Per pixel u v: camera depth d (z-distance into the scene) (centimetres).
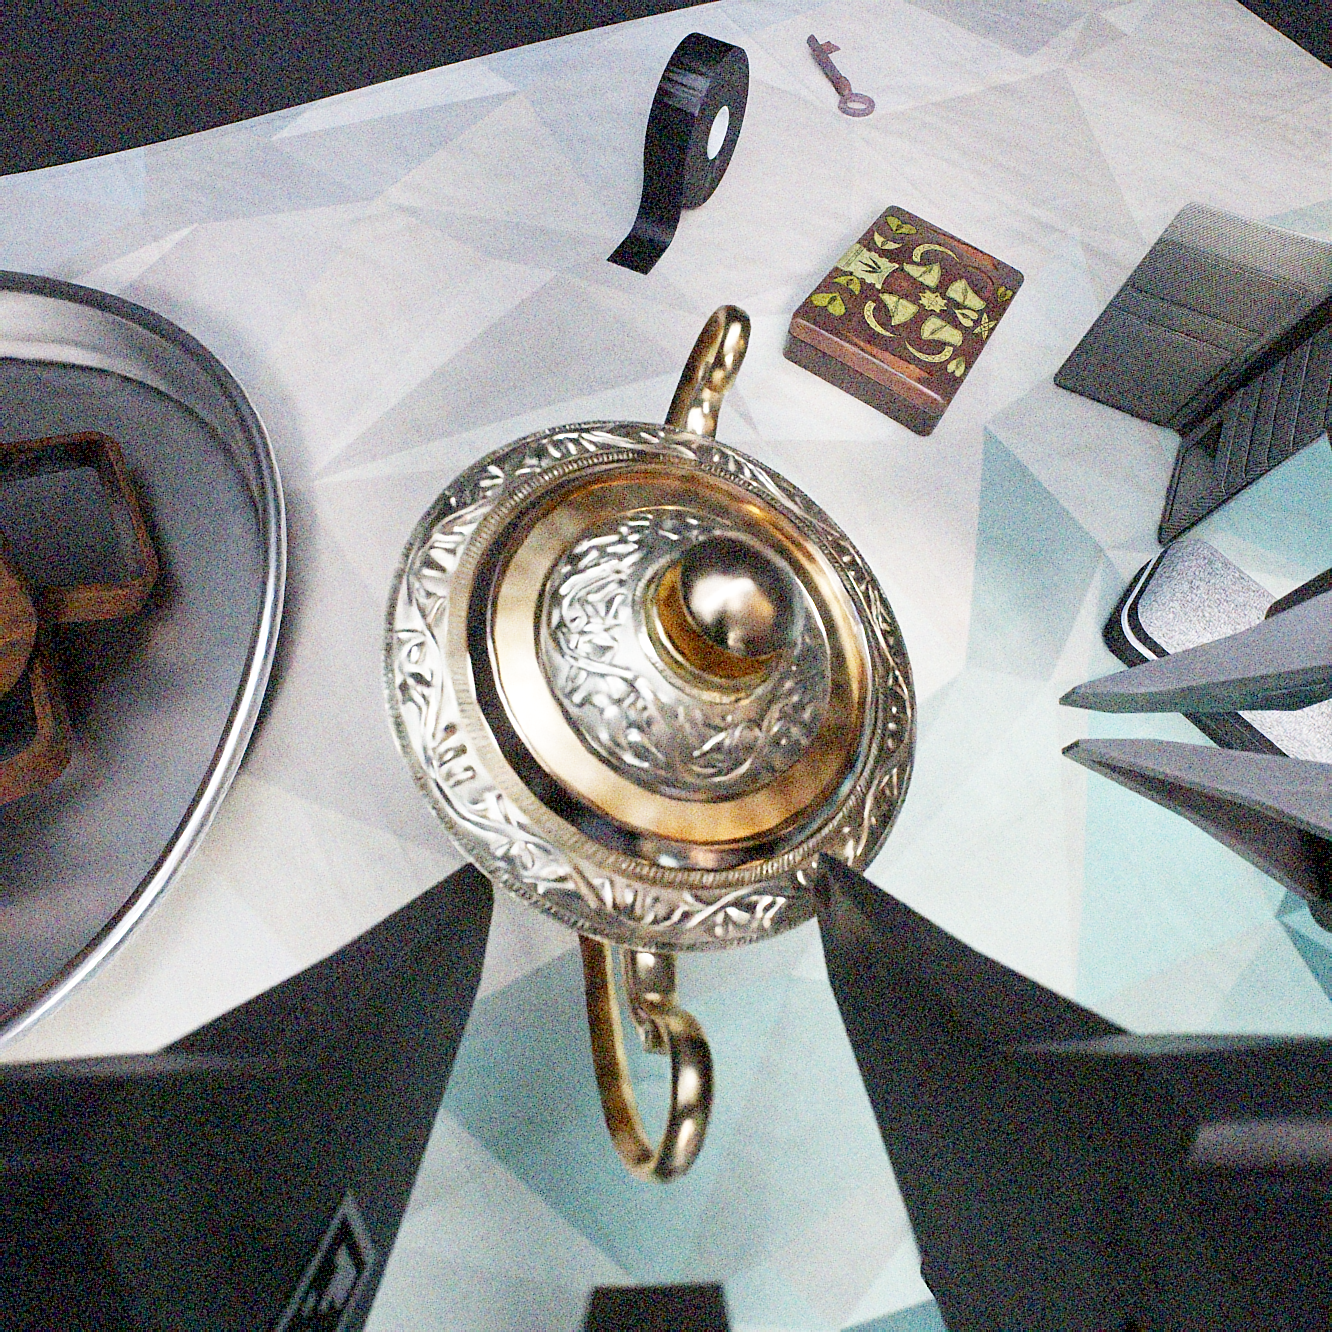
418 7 39.3
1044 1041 6.7
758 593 11.0
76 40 33.8
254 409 27.8
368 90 41.3
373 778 26.8
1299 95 49.8
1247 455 28.5
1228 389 32.8
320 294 34.9
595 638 11.8
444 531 12.4
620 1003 24.8
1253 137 47.6
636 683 11.7
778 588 11.3
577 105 42.1
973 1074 7.0
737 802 12.5
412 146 39.6
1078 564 32.7
